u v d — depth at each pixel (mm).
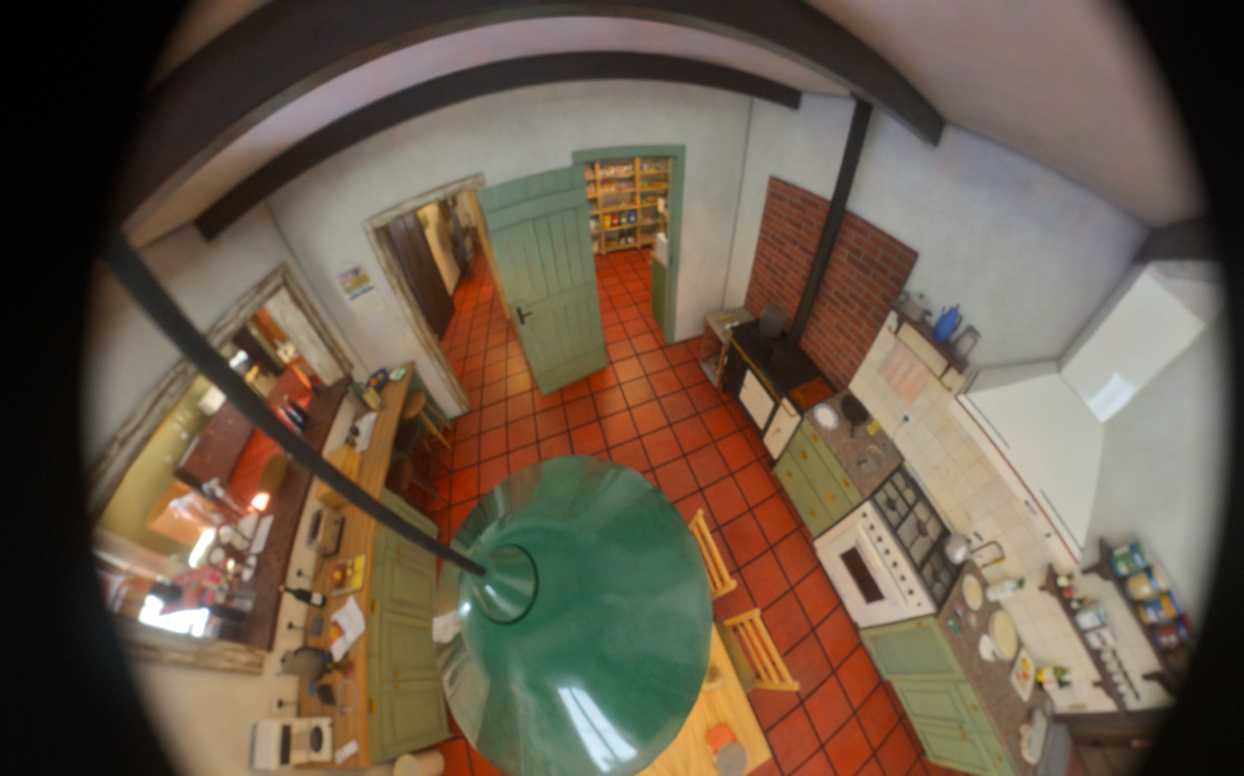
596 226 5033
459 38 505
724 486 2460
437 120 1193
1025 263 628
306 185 878
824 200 1695
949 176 852
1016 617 733
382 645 938
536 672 137
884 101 632
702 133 2044
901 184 1134
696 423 2892
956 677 781
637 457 2636
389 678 875
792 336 2303
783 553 2068
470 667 151
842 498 1667
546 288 2337
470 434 2719
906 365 1426
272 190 541
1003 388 700
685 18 399
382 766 719
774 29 432
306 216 981
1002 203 648
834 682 1406
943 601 962
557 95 1460
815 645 1598
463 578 159
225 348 3013
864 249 1528
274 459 995
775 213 2213
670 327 3464
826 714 1276
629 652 179
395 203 1363
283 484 984
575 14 356
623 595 199
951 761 672
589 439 2745
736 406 3041
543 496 250
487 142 1464
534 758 136
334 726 497
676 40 871
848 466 1564
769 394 2245
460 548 225
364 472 1397
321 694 524
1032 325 660
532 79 988
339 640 717
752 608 1818
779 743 1206
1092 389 366
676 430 2835
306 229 1024
